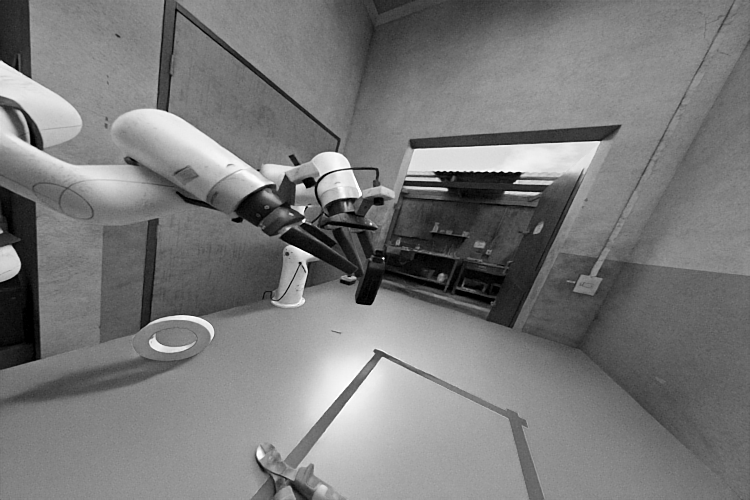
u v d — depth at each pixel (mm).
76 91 564
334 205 316
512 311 1398
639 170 868
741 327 482
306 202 398
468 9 1150
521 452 339
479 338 734
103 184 174
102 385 337
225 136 894
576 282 975
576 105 953
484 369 552
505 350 677
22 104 181
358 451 300
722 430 451
